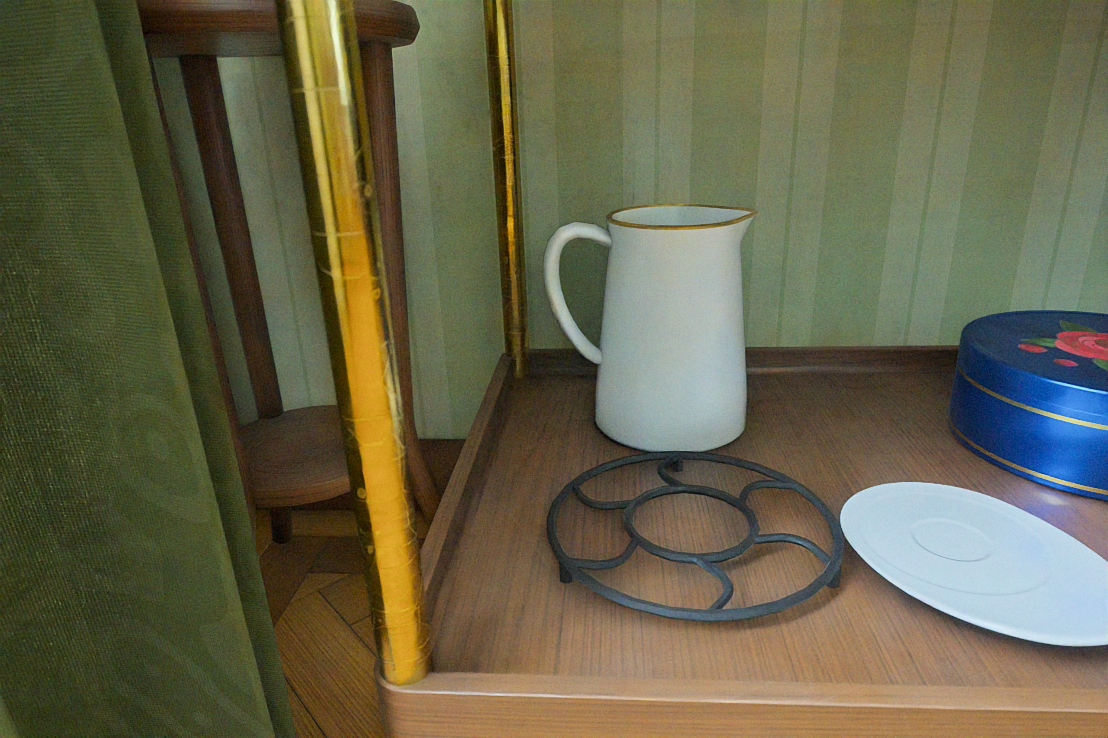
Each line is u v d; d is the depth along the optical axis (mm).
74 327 286
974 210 692
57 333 290
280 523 764
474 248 742
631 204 714
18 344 295
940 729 293
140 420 296
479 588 403
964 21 634
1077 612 350
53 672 353
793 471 511
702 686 303
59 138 255
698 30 653
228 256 635
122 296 273
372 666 620
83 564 336
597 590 378
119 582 339
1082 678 327
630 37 659
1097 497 461
